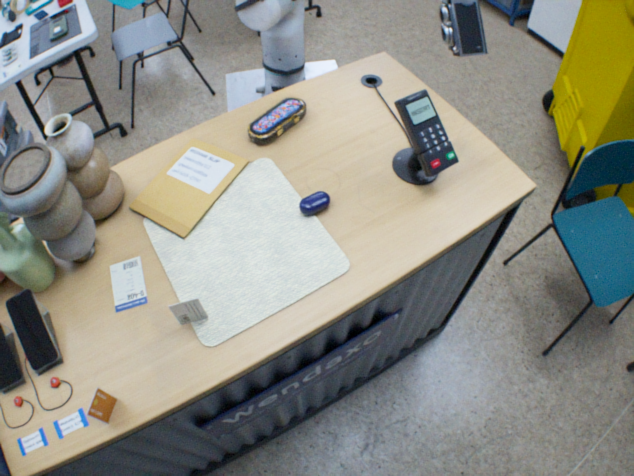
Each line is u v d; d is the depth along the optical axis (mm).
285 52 1192
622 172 1421
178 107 2529
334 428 1557
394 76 1180
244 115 1094
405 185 966
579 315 1426
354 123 1073
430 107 885
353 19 3058
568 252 1459
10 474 605
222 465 1450
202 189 941
